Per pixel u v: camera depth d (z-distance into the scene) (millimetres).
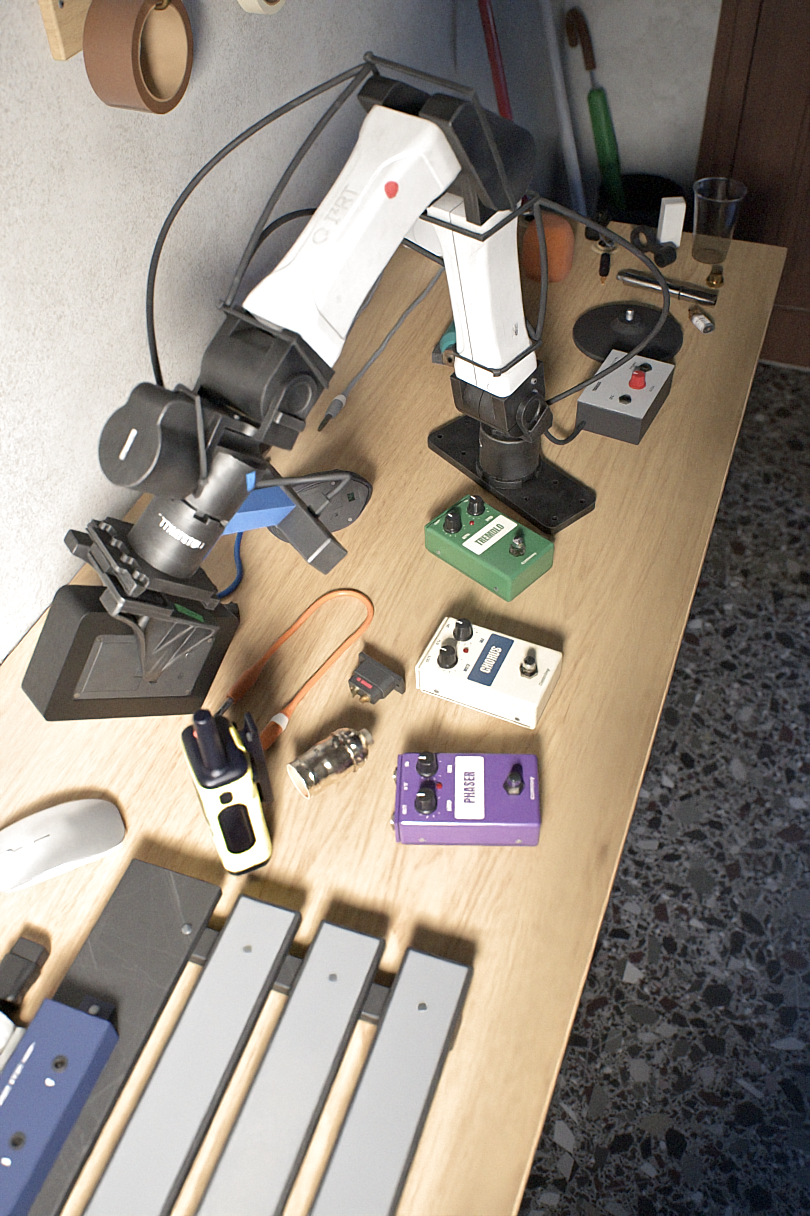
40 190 887
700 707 1971
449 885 800
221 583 1034
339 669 952
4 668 970
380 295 1395
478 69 1859
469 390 1017
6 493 945
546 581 1018
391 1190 622
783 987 1596
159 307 1103
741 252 1437
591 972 1627
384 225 749
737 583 2188
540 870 805
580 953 758
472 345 953
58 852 804
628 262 1429
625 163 2498
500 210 811
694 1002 1587
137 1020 702
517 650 912
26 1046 665
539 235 879
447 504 1101
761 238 2501
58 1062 660
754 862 1745
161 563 769
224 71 1104
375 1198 619
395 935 774
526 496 1086
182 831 842
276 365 721
